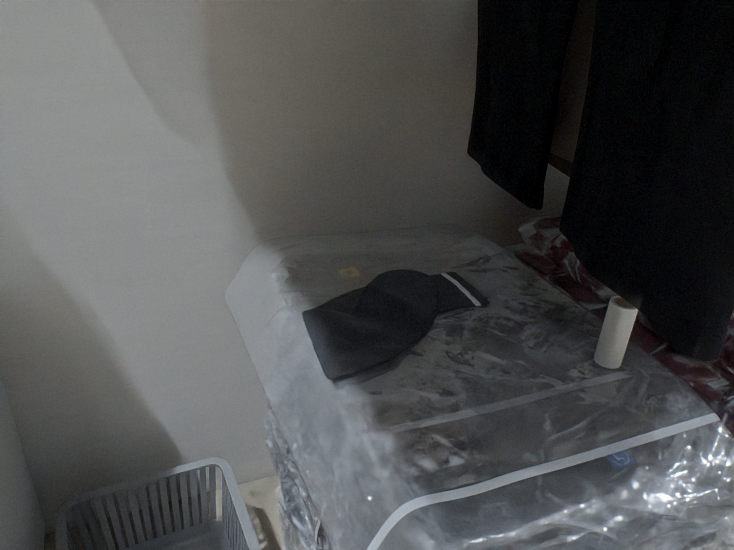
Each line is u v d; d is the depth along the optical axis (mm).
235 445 914
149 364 799
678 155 356
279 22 672
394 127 779
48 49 603
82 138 650
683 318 360
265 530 877
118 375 790
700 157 339
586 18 501
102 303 739
